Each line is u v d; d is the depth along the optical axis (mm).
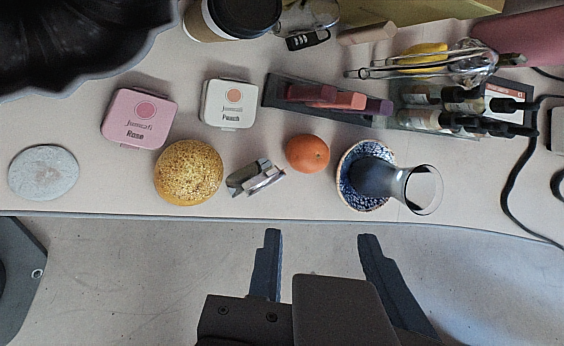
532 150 624
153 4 286
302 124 429
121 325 1119
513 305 1916
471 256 1864
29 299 977
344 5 404
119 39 305
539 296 1990
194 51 372
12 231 960
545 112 654
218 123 362
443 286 1762
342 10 420
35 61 296
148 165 347
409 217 504
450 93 432
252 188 346
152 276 1164
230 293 1283
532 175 627
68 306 1057
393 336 119
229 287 1282
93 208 324
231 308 153
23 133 302
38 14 296
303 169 392
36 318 1026
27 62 290
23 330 1016
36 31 305
